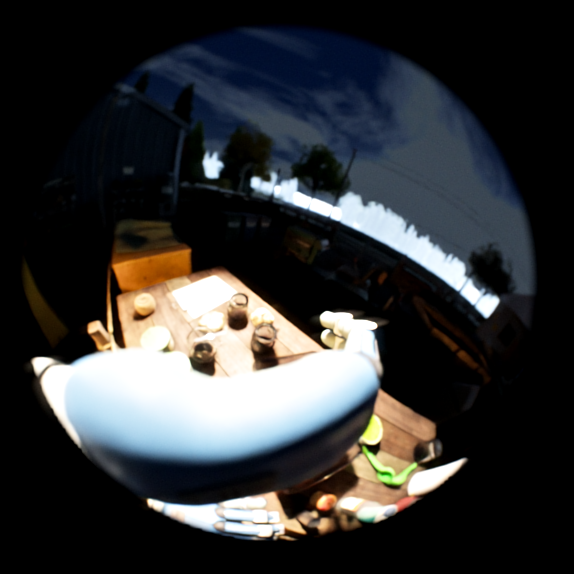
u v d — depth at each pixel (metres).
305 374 0.055
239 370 0.456
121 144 1.678
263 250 3.711
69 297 0.815
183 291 0.666
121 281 0.600
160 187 2.994
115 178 2.121
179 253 0.839
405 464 0.190
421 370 1.595
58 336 0.409
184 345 0.459
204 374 0.404
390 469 0.175
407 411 0.402
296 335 0.665
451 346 1.134
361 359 0.068
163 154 2.785
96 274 1.299
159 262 0.761
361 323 0.140
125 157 2.007
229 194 5.440
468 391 0.506
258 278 2.533
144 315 0.482
